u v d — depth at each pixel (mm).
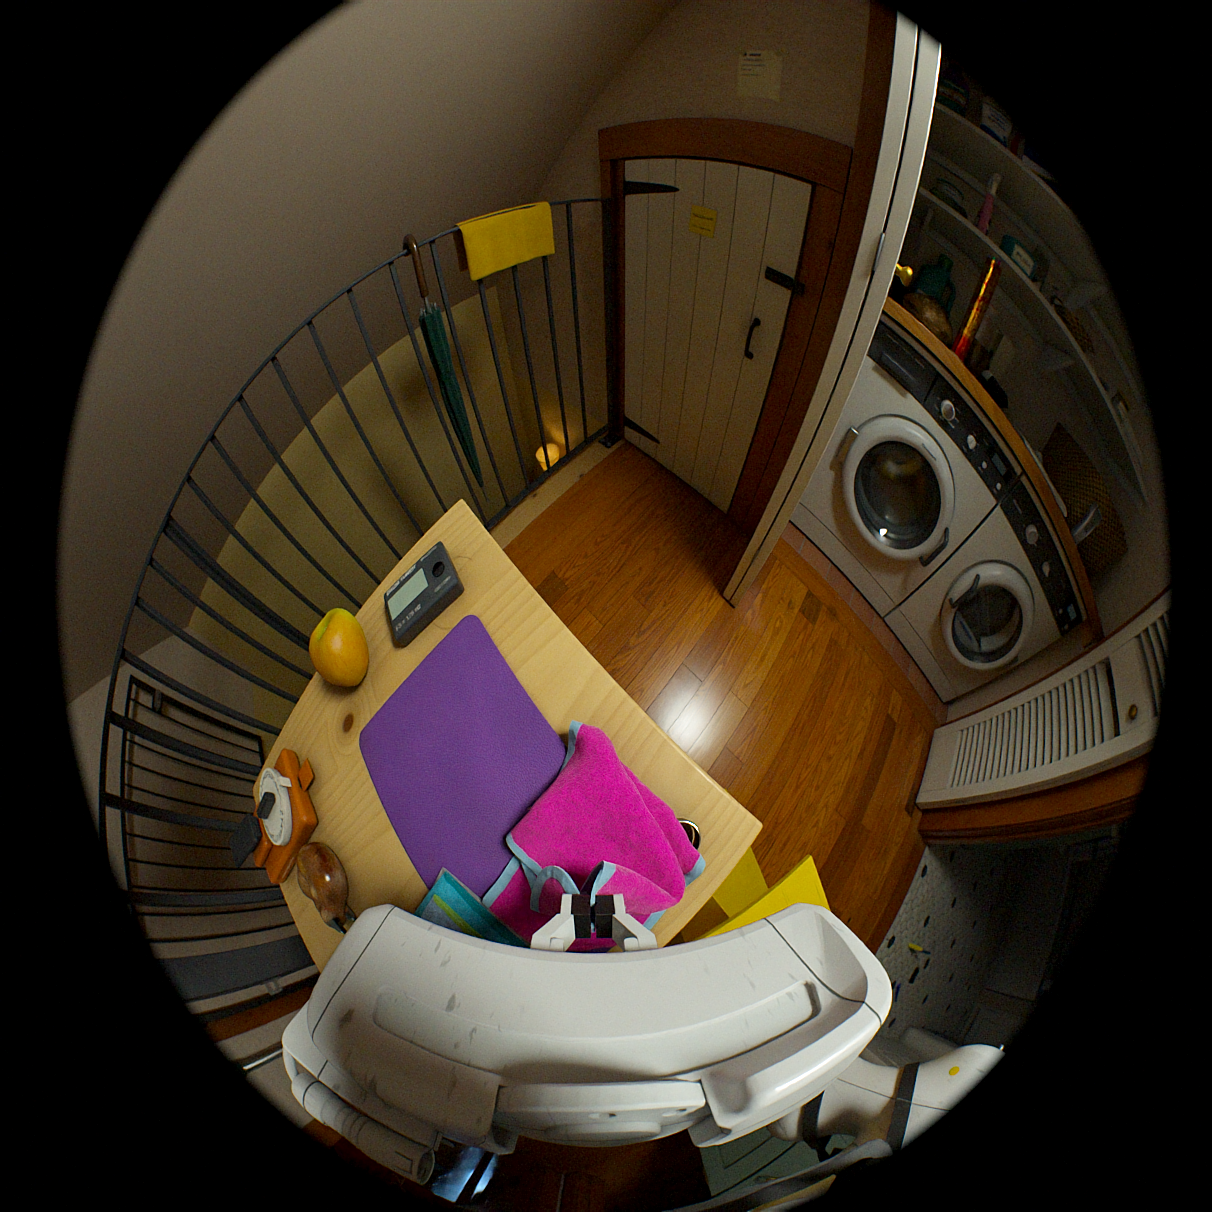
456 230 344
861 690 817
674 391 939
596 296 881
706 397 860
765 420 750
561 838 165
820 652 893
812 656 889
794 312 476
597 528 1113
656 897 129
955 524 472
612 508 1151
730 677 880
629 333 895
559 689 233
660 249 587
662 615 971
